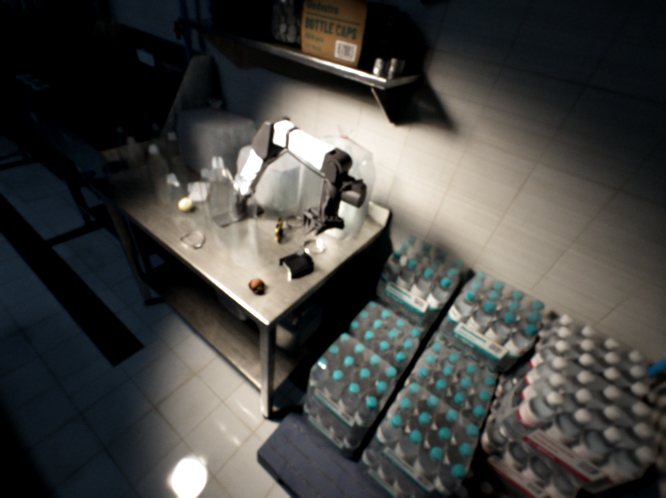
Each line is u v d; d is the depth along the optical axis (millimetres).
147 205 1187
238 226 1168
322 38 886
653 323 910
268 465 1164
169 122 1466
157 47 1664
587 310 1003
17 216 2171
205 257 1018
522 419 841
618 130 763
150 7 1584
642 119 730
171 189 1293
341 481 1149
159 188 1286
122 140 1517
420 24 910
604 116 767
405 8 913
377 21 841
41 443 1215
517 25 784
